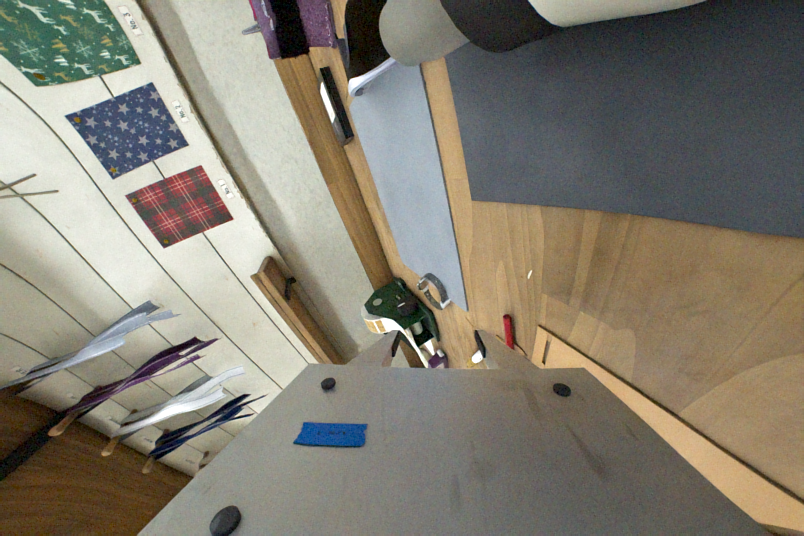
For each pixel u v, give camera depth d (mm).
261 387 574
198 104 336
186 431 469
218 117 358
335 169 467
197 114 334
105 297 349
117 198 314
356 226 535
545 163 103
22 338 300
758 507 71
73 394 363
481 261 201
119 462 417
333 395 80
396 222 367
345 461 53
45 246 281
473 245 201
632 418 57
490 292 211
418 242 318
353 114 308
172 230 370
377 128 259
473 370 91
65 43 224
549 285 141
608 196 85
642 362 103
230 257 434
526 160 111
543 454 51
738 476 73
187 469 553
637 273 90
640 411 111
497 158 127
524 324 185
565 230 114
